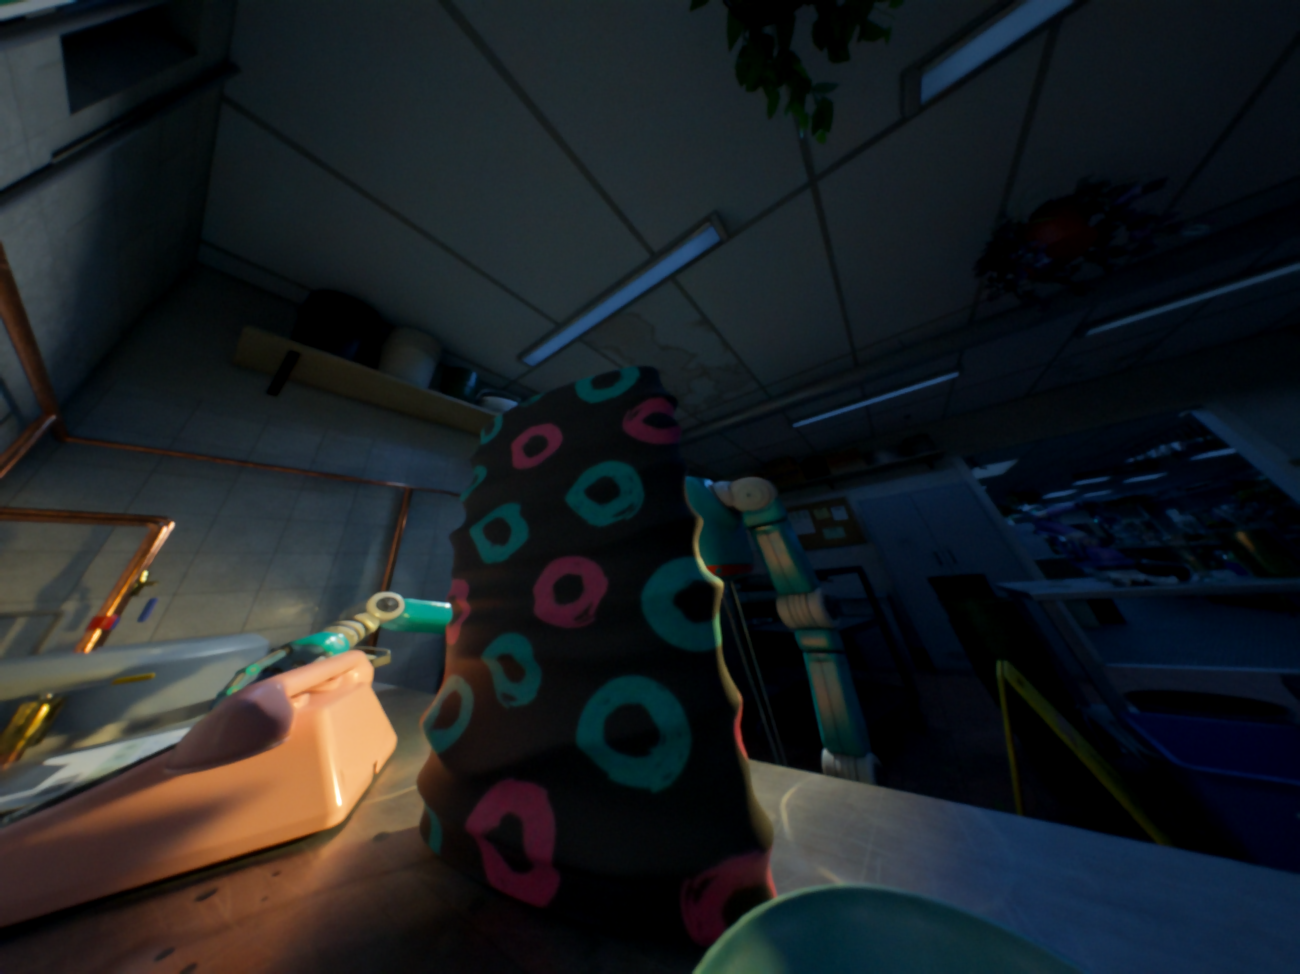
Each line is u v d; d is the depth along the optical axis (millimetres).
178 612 887
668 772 155
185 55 666
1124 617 3543
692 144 1019
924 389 2661
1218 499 8984
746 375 2238
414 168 1012
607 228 1235
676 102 926
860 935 121
